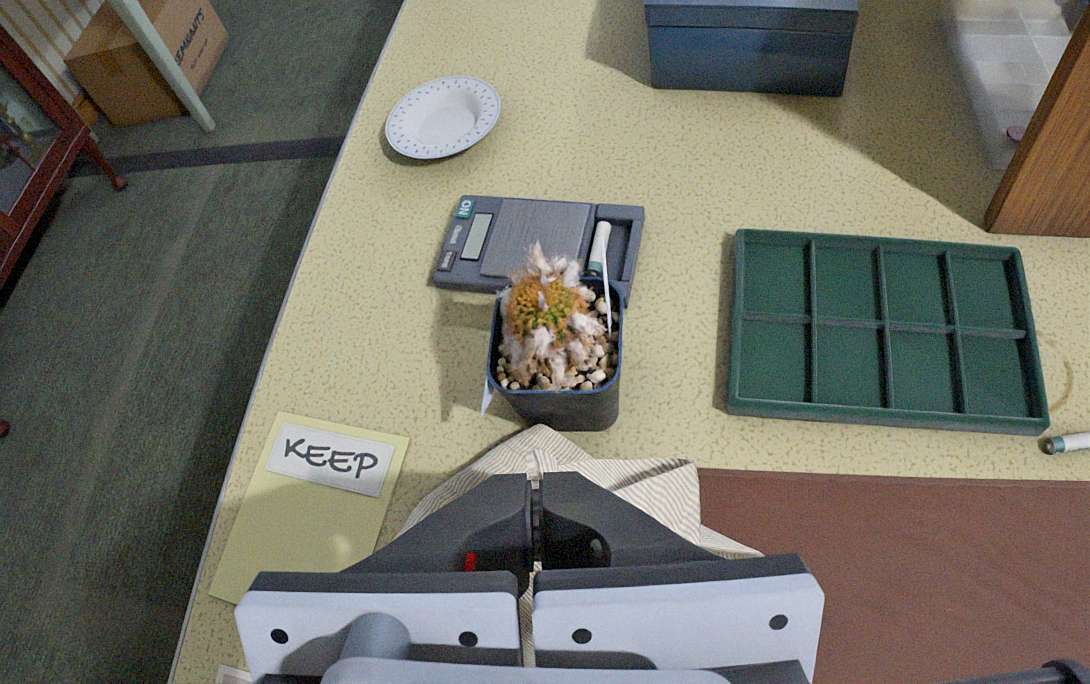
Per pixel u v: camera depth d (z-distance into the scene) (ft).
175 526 4.265
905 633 1.164
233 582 1.429
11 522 4.491
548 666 0.335
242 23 7.114
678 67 1.853
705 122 1.850
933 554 1.222
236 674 1.329
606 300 1.299
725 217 1.685
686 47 1.789
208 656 1.360
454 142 1.880
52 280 5.658
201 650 1.369
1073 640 1.095
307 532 1.460
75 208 6.094
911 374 1.391
